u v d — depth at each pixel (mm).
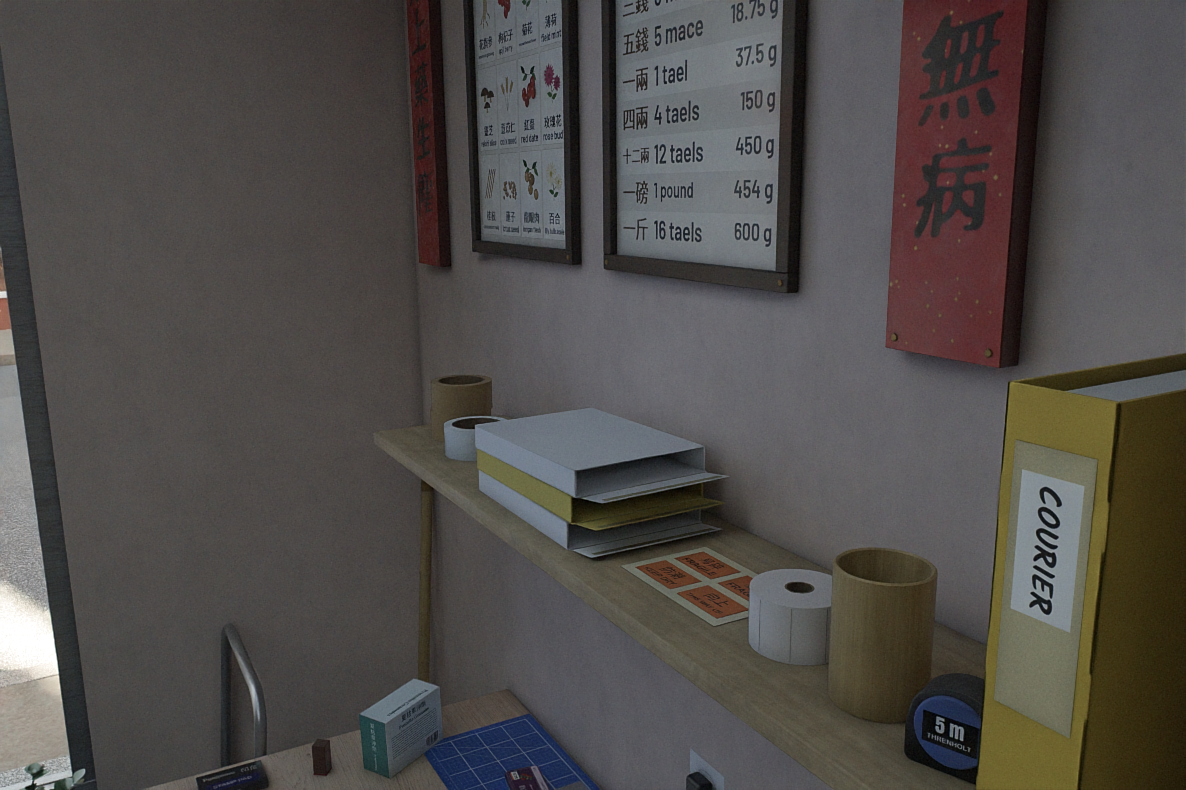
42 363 1849
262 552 2117
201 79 1895
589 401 1516
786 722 762
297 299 2058
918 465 937
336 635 2234
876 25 922
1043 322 800
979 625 893
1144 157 712
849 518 1029
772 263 1084
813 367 1053
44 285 1828
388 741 1642
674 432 1311
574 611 1647
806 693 805
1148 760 532
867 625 747
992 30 783
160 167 1887
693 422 1268
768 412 1129
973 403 871
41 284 1825
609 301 1426
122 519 1967
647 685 1453
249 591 2118
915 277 882
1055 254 784
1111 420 464
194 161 1914
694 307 1237
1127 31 713
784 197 1038
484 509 1278
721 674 838
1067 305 780
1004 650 532
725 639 903
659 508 1167
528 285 1664
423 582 2221
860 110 952
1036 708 519
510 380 1777
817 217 1022
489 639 2021
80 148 1817
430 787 1631
